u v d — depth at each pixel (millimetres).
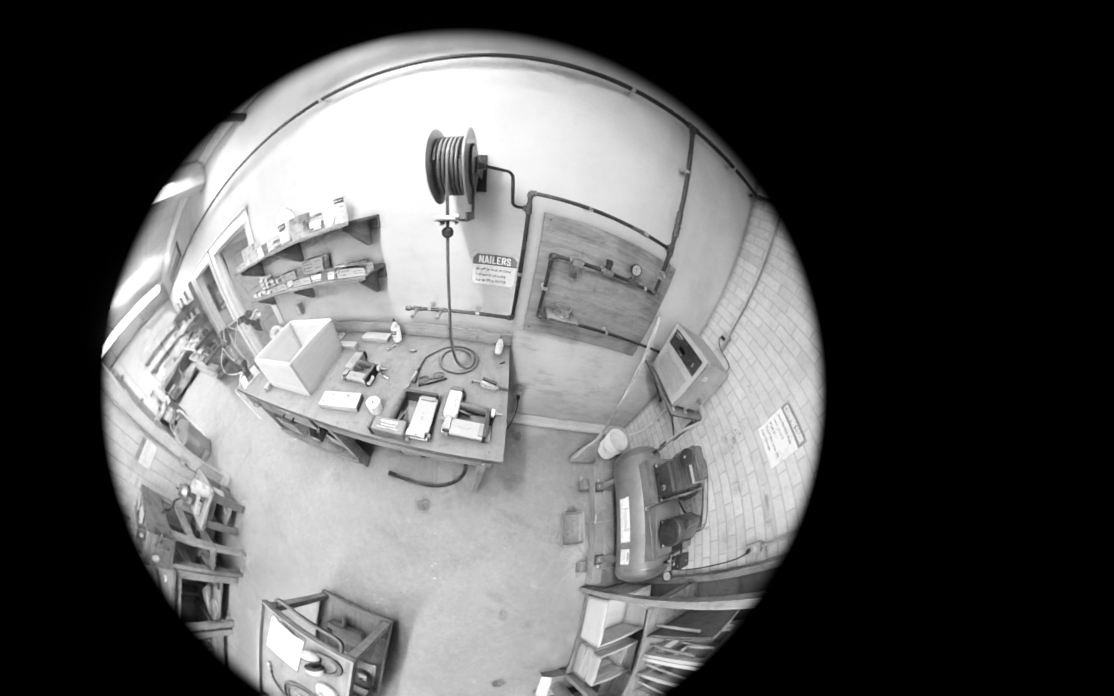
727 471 400
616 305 869
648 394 1305
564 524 1295
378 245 877
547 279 839
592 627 525
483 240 813
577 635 560
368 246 880
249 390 968
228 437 1516
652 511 687
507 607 890
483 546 1228
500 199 634
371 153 438
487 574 1082
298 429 1391
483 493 1499
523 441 1792
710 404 652
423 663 514
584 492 1457
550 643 603
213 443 1388
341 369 1092
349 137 326
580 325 983
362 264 868
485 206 674
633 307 836
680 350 710
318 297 1169
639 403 1410
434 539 1255
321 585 848
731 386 467
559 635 644
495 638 704
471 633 744
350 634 520
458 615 855
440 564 1130
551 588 959
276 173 348
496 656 576
